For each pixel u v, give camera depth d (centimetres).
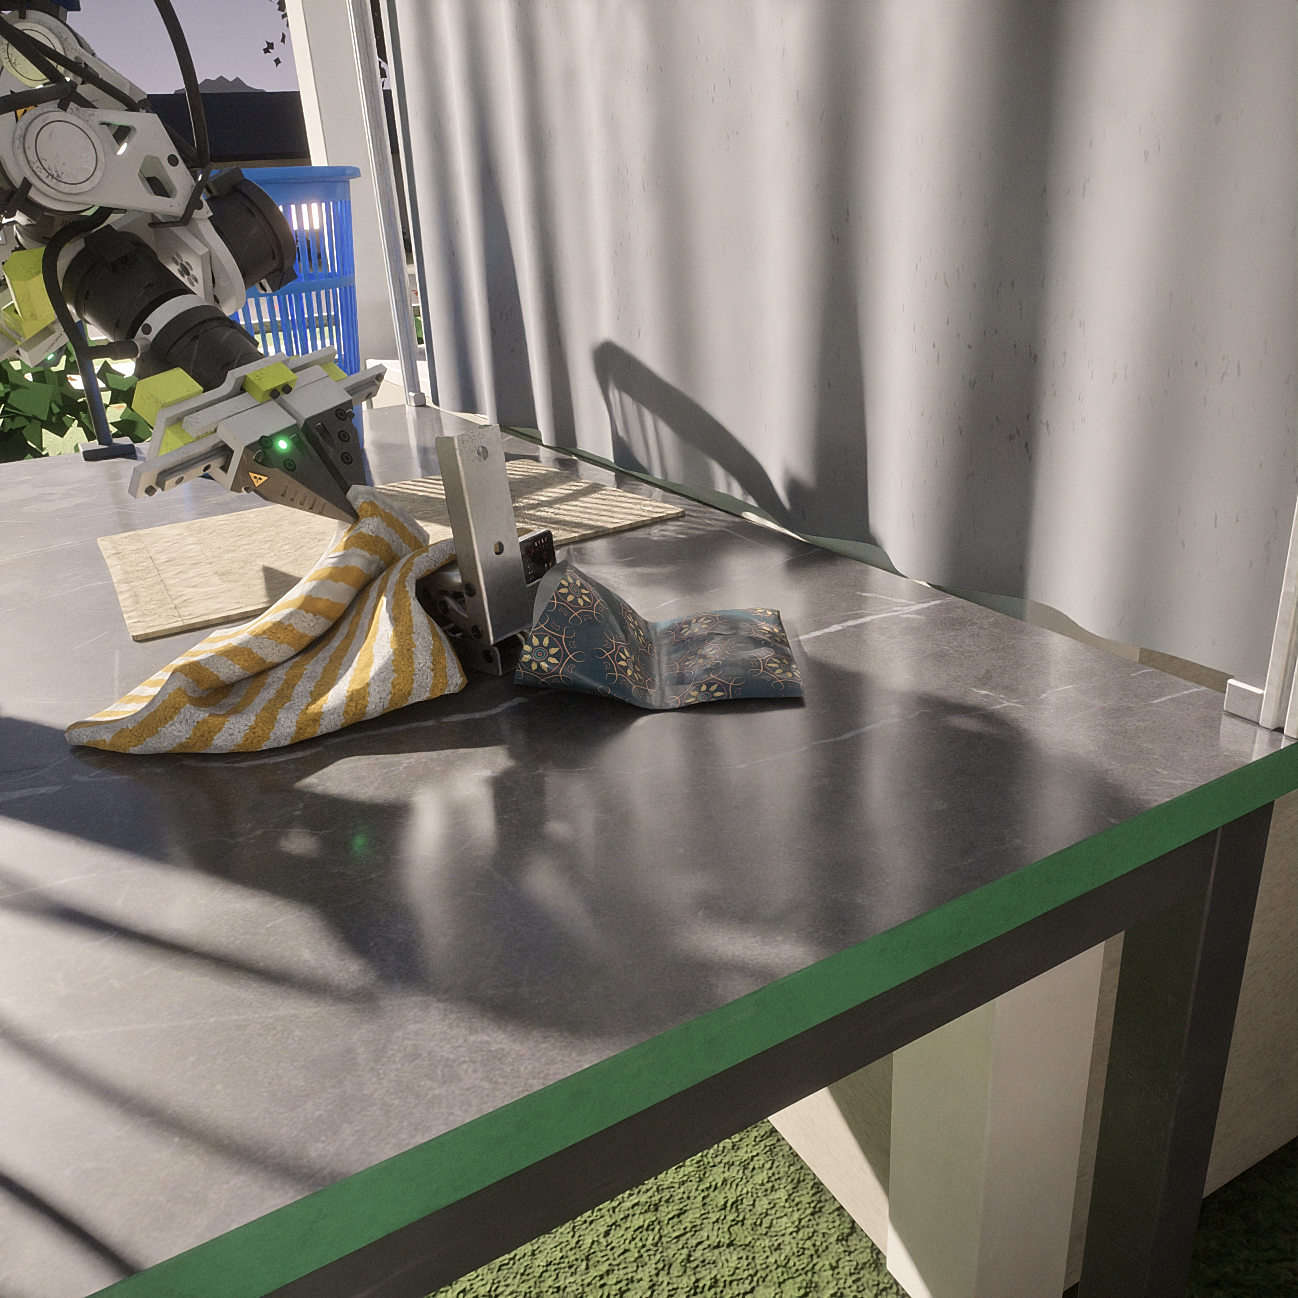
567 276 115.1
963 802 48.8
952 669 61.9
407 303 153.3
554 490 104.3
